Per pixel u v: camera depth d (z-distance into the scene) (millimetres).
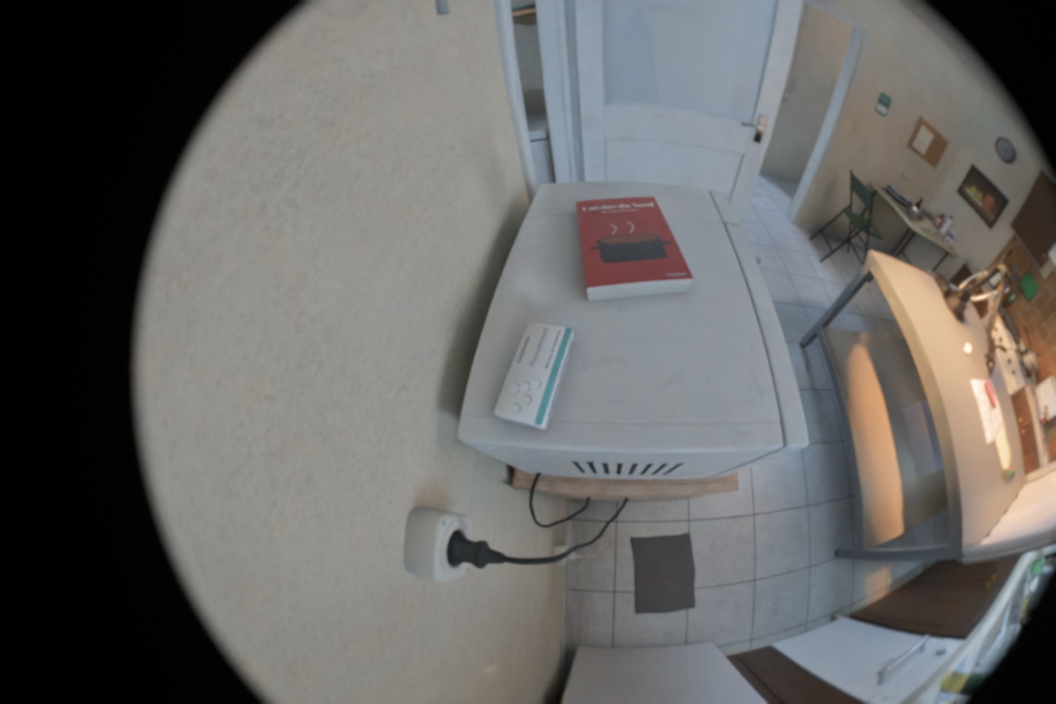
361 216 136
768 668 544
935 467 774
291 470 89
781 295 1719
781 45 492
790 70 1464
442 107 180
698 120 925
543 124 1227
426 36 99
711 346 274
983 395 529
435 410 264
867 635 484
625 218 337
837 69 1207
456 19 114
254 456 62
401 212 180
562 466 328
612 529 1104
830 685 324
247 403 62
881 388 1139
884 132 1045
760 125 871
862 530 837
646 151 1114
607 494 460
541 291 306
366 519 147
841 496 1111
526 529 554
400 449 203
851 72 748
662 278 286
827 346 1263
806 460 1215
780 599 905
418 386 235
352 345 150
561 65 742
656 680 562
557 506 898
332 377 131
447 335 285
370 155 122
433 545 188
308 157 70
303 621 52
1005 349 400
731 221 382
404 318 209
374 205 146
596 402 247
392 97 113
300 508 89
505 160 366
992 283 799
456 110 205
